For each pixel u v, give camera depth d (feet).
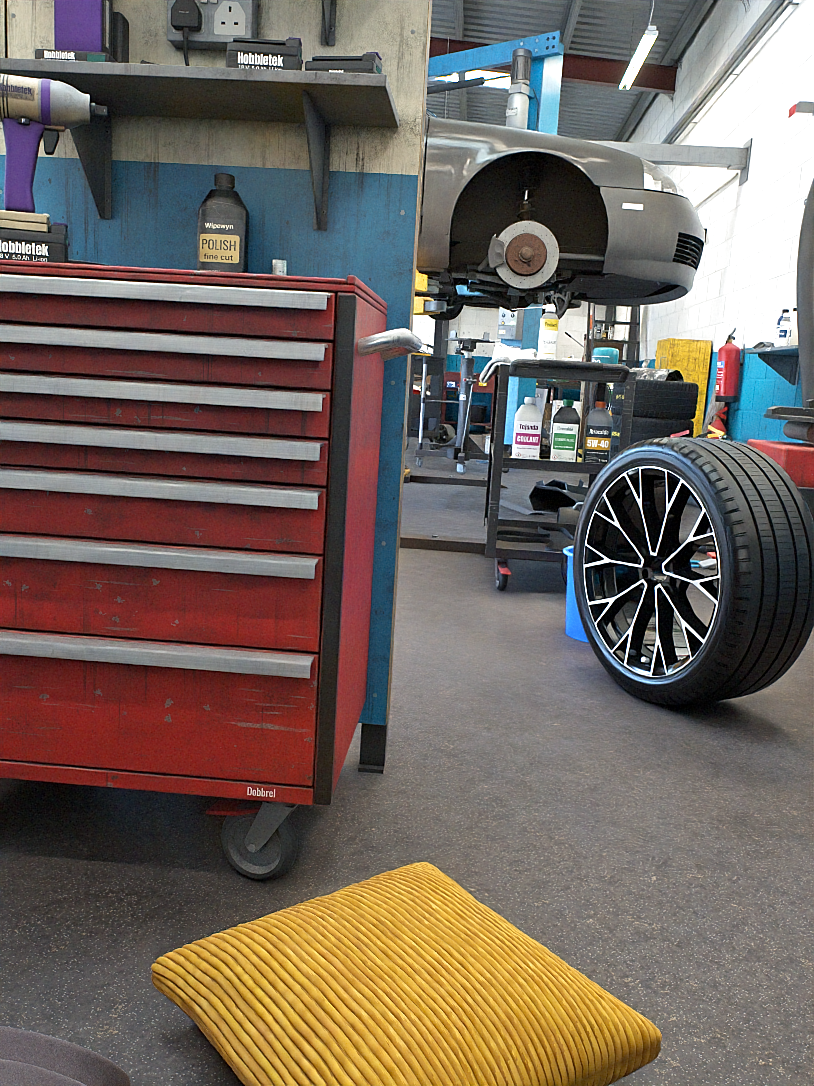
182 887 4.674
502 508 19.339
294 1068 3.001
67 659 4.468
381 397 5.603
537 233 15.548
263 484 4.272
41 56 4.941
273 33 5.449
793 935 4.583
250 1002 3.260
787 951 4.447
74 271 4.170
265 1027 3.171
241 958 3.428
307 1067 2.981
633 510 8.361
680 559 7.576
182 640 4.414
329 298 4.109
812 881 5.108
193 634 4.404
